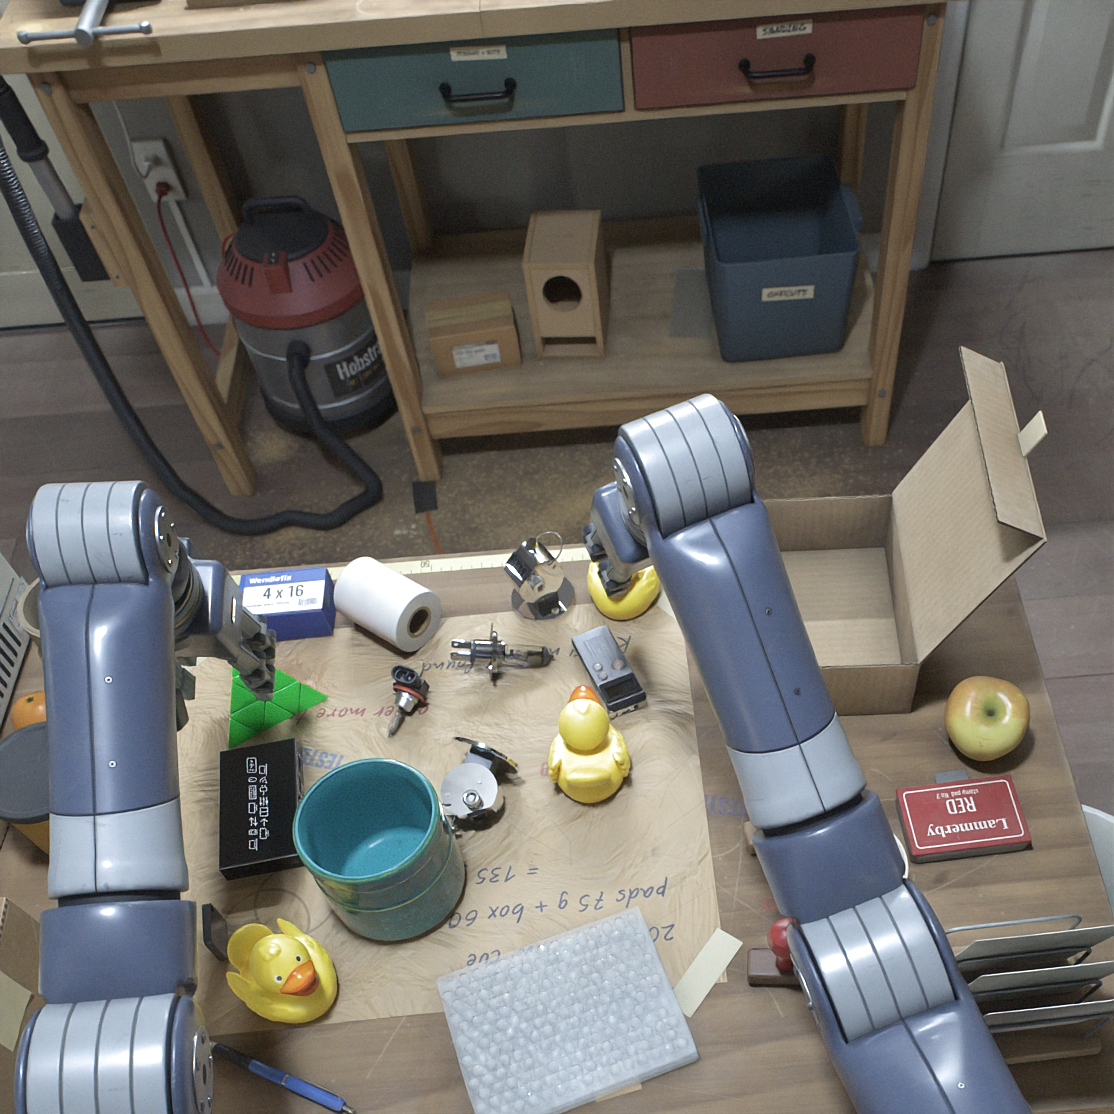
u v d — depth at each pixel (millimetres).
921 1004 645
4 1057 810
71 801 628
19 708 996
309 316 2211
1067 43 2348
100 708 633
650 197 2554
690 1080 854
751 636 636
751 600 632
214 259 2606
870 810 662
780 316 2210
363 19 1654
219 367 2383
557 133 2423
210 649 789
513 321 2251
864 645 1054
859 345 2312
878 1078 616
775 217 2368
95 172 1842
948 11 2264
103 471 2482
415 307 2431
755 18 1711
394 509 2389
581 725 935
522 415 2311
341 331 2274
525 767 1003
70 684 633
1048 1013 742
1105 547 2259
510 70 1749
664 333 2355
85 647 634
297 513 2349
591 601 1098
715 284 2185
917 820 942
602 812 976
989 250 2721
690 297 2406
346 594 1047
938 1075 600
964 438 966
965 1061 604
